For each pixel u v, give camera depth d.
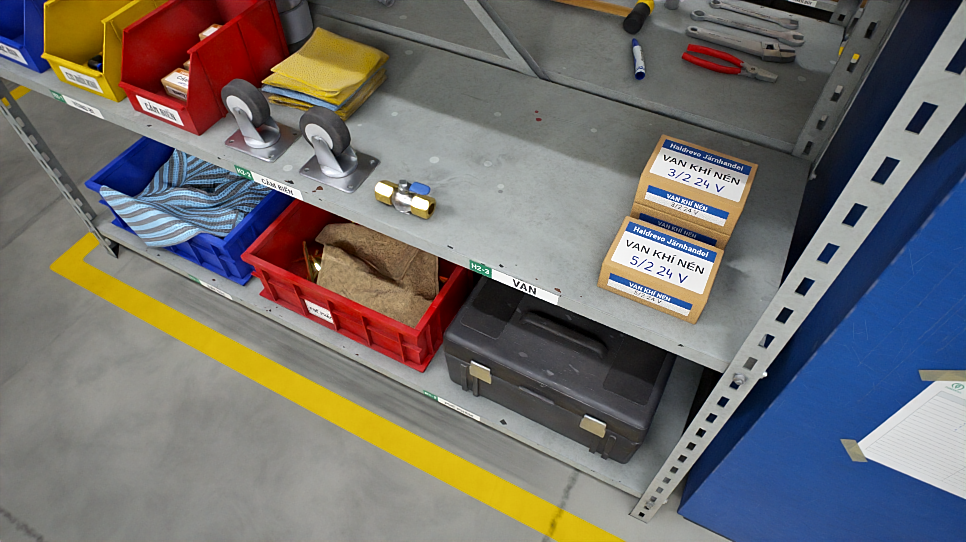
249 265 1.398
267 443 1.290
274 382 1.379
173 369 1.399
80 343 1.442
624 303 0.768
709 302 0.768
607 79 1.059
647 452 1.153
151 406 1.342
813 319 0.742
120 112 1.010
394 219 0.857
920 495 0.766
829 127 0.880
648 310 0.761
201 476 1.246
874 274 0.578
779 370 0.811
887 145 0.441
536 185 0.898
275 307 1.360
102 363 1.409
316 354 1.423
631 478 1.122
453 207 0.871
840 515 0.890
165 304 1.511
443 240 0.833
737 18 1.183
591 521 1.190
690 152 0.794
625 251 0.756
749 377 0.711
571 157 0.935
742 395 0.742
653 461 1.142
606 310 0.762
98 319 1.484
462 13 1.194
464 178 0.908
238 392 1.363
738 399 0.752
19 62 1.093
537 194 0.887
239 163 0.930
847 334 0.631
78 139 1.903
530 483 1.237
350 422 1.319
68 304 1.512
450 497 1.220
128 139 1.900
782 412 0.779
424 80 1.058
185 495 1.222
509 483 1.237
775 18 1.173
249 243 1.369
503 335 1.104
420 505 1.211
